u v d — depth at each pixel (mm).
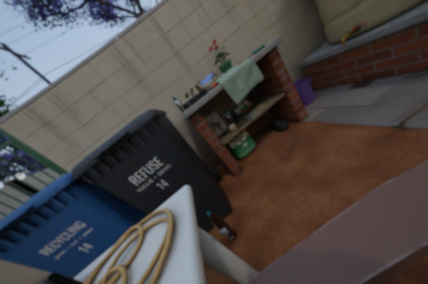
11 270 1666
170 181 931
